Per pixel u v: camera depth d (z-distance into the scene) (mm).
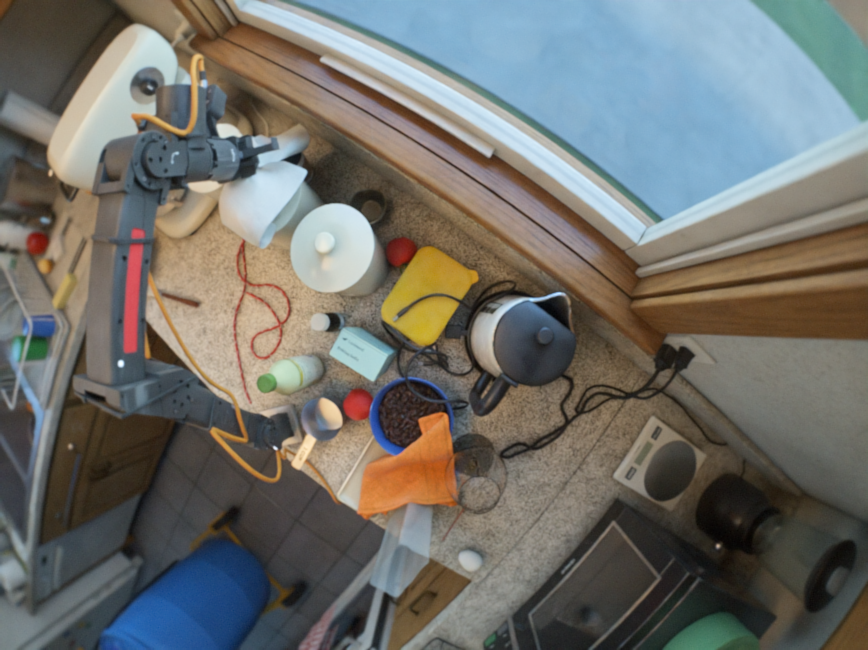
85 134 338
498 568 652
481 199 448
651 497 635
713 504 597
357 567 1545
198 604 977
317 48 433
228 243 673
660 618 367
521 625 569
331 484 658
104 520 1156
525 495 658
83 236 674
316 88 453
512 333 445
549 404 663
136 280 260
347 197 675
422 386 619
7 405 735
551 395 664
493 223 447
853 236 134
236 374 664
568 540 654
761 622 362
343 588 1540
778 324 218
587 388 645
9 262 626
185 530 1545
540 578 651
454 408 655
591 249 446
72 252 671
